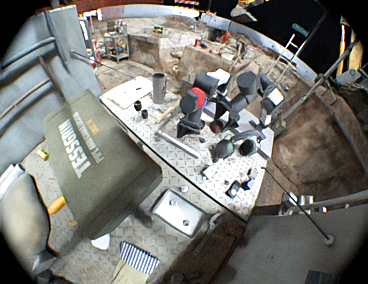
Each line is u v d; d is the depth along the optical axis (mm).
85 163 285
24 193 174
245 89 280
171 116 650
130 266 239
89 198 240
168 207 408
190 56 1835
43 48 166
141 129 567
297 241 162
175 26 2914
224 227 402
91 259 225
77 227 272
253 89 279
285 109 2262
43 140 384
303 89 1749
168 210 402
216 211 434
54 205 247
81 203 225
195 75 2018
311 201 338
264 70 2813
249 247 298
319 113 1039
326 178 1167
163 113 600
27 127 269
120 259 256
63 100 419
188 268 293
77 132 327
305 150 1351
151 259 271
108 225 222
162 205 408
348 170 811
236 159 588
